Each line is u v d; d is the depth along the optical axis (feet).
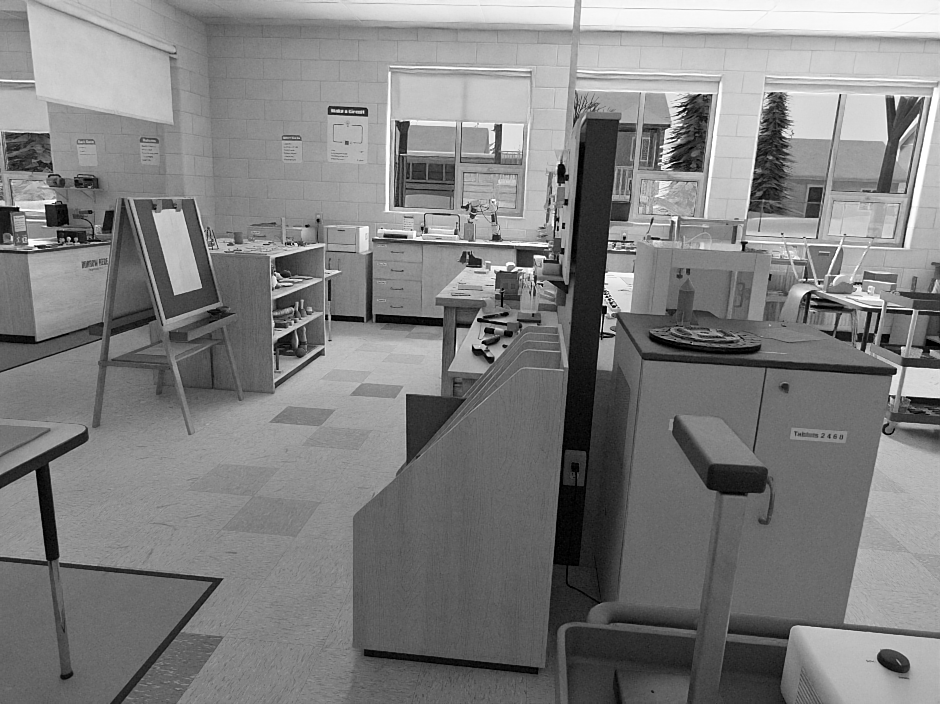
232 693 5.873
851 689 2.038
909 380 17.785
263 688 5.947
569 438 7.756
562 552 8.103
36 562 7.709
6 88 23.774
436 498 5.874
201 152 22.595
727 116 21.399
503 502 5.819
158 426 12.131
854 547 5.474
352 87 22.348
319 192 23.275
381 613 6.203
